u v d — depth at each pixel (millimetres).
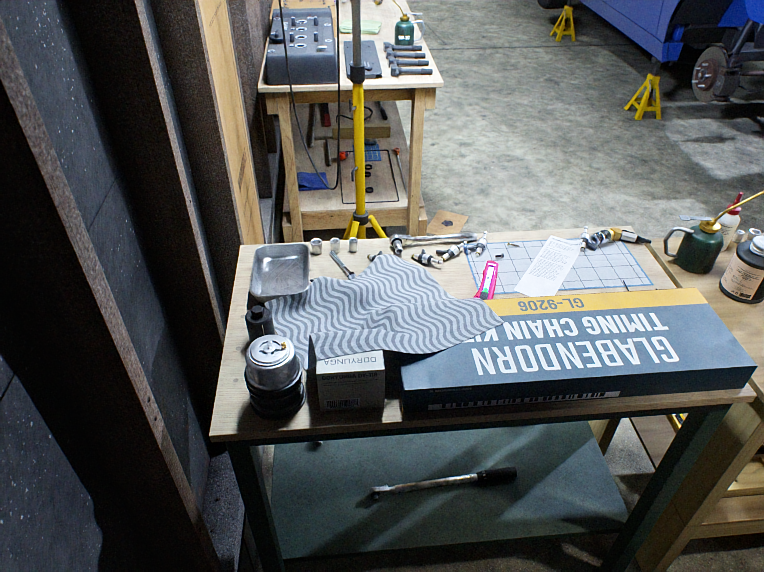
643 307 1025
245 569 1372
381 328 1006
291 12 2226
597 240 1245
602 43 4827
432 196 2934
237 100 1649
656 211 2838
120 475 835
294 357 866
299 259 1204
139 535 941
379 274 1156
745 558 1533
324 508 1382
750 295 1168
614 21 3937
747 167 3188
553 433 1550
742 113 3746
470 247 1238
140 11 818
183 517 927
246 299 1123
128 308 951
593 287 1155
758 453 1430
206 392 1345
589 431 1556
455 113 3721
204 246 1518
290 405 898
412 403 901
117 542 854
